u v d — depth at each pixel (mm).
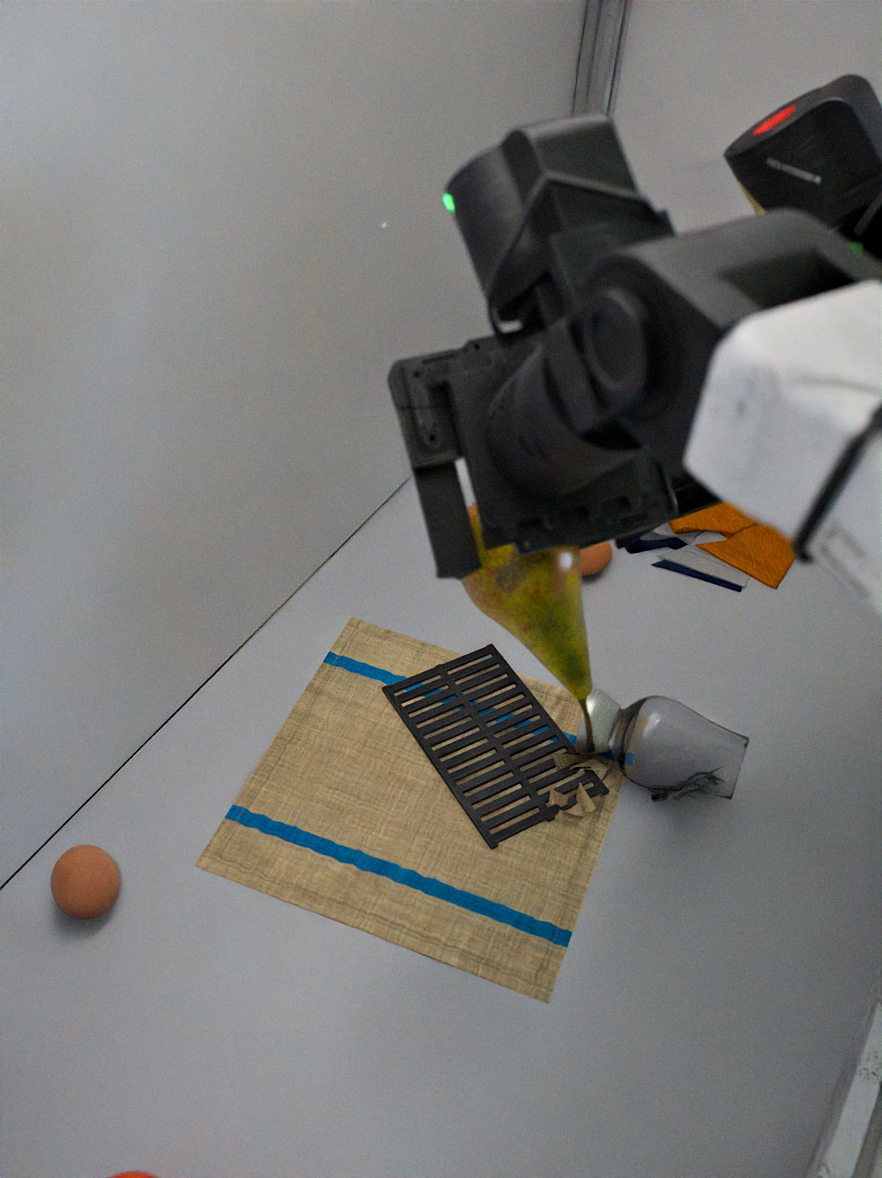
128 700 796
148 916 744
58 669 710
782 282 347
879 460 299
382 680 893
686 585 988
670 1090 686
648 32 1003
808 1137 671
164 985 713
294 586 950
